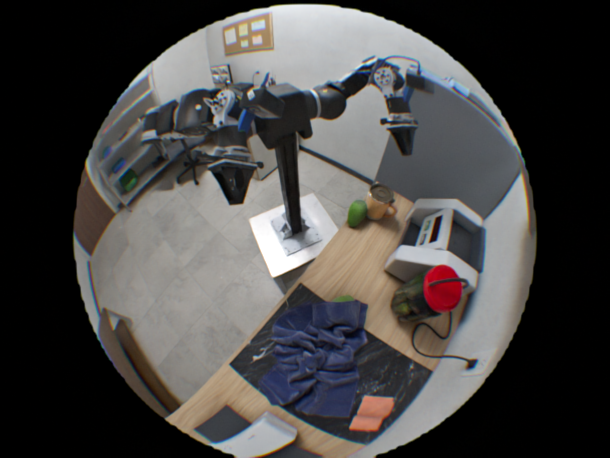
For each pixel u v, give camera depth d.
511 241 0.362
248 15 0.717
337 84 0.461
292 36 0.987
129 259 1.509
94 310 0.972
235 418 0.331
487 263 0.493
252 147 1.545
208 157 0.263
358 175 1.895
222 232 1.646
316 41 0.959
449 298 0.311
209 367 1.091
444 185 0.730
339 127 1.599
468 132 0.468
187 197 1.875
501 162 0.408
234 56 1.447
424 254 0.444
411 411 0.333
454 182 0.678
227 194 0.320
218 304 1.338
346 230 0.655
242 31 1.029
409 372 0.417
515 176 0.362
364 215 0.626
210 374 1.063
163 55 0.819
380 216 0.649
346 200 1.791
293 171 0.676
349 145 1.691
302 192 1.846
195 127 0.285
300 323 0.507
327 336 0.442
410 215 0.617
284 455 0.250
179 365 1.066
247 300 1.358
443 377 0.350
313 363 0.410
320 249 1.036
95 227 1.499
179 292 1.372
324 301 0.491
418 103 0.544
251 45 1.216
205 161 2.166
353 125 1.488
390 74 0.287
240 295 1.376
